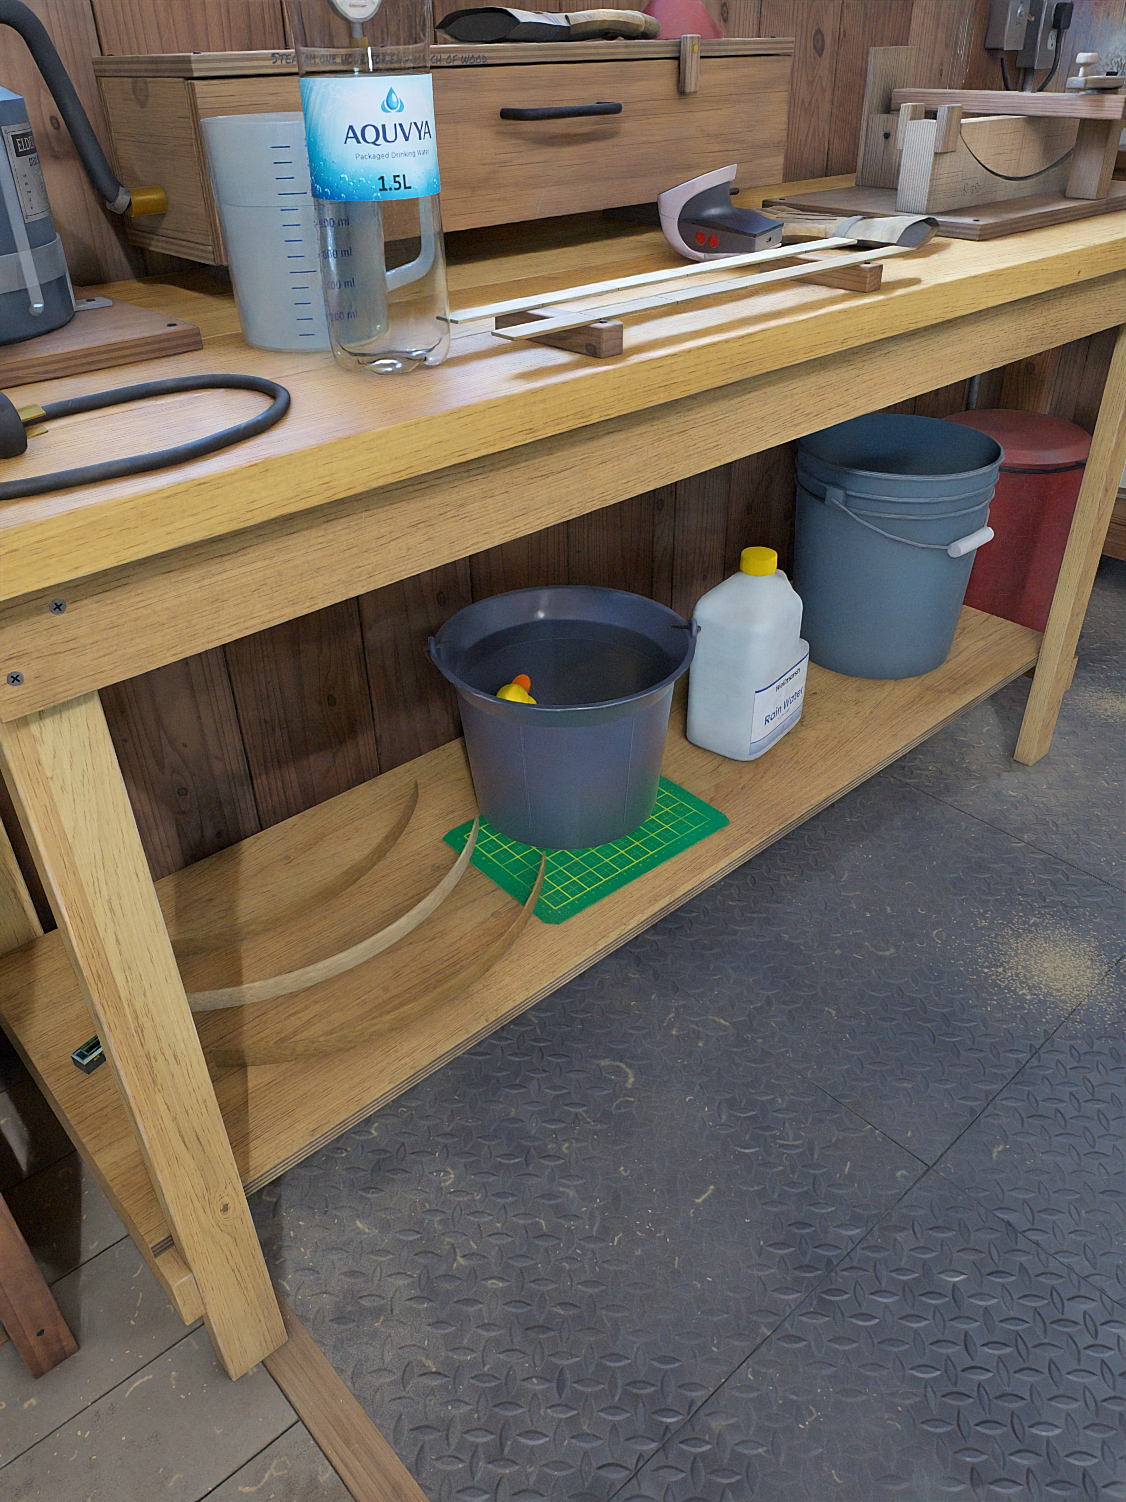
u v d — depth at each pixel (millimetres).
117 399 695
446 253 1156
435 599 1514
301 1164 1204
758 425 933
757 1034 1348
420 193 687
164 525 579
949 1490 919
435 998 1118
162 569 620
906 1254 1101
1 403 595
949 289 995
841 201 1321
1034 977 1419
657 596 1843
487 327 860
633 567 1771
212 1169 872
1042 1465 934
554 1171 1191
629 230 1268
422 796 1441
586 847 1334
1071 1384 990
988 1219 1132
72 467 597
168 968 761
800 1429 964
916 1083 1281
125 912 718
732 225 1031
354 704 1491
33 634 584
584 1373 1009
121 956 730
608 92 1062
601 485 833
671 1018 1373
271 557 665
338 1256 1111
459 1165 1200
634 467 850
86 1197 1172
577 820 1304
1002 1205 1145
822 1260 1098
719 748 1498
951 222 1181
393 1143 1225
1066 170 1384
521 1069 1310
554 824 1309
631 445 838
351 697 1482
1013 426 1981
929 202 1214
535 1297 1072
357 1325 1051
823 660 1700
